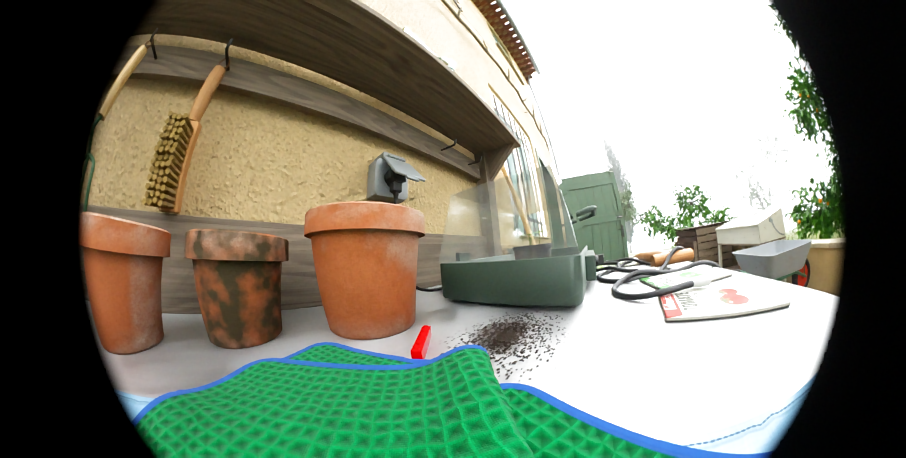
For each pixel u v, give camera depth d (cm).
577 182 272.3
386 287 14.8
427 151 48.0
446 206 56.6
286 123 21.8
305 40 16.1
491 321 17.8
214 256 5.8
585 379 6.4
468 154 72.2
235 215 15.2
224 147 12.9
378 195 34.1
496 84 134.9
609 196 244.6
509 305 22.8
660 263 20.9
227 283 6.7
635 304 13.0
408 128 43.2
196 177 9.4
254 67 12.5
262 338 8.4
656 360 5.2
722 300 5.2
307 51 18.4
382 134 36.7
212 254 5.7
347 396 5.5
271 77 15.7
